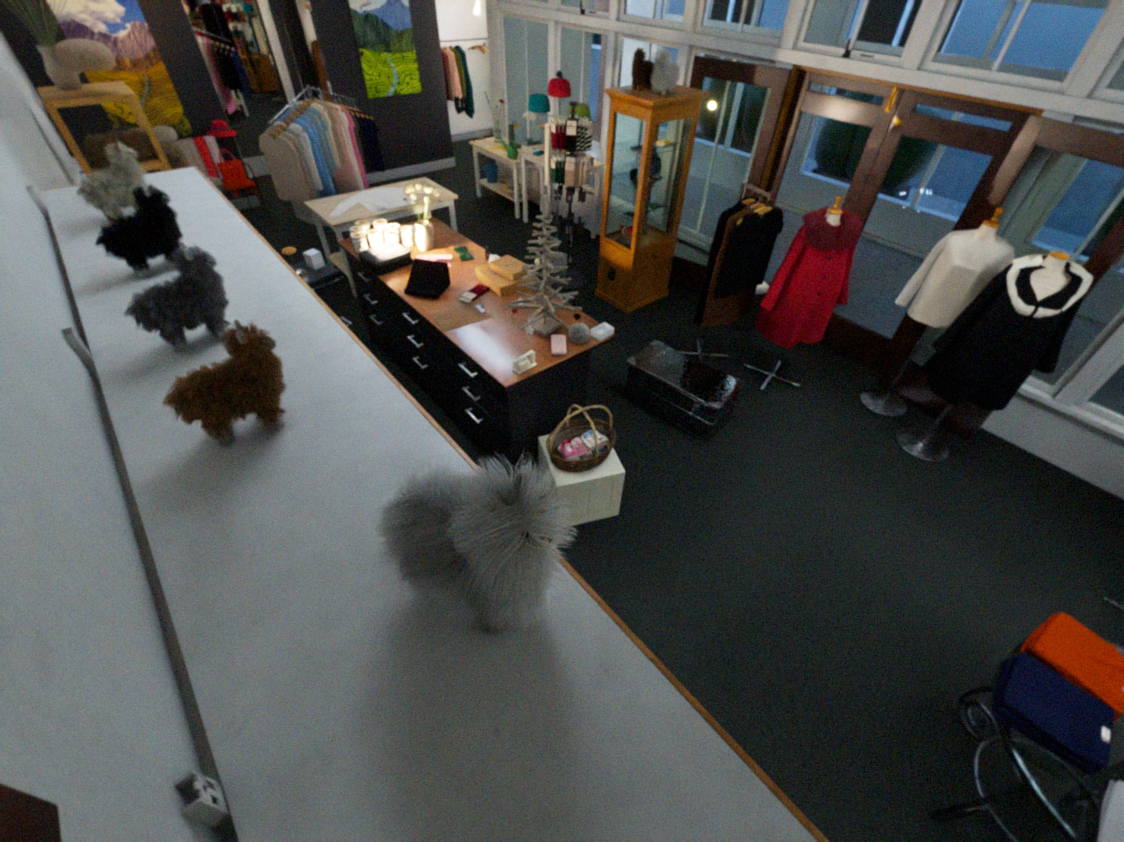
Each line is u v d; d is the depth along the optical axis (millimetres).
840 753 2342
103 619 447
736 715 2443
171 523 647
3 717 277
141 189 1035
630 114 4024
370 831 432
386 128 7189
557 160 4637
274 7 6630
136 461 719
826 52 3749
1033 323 2939
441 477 517
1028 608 2904
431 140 7681
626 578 2950
